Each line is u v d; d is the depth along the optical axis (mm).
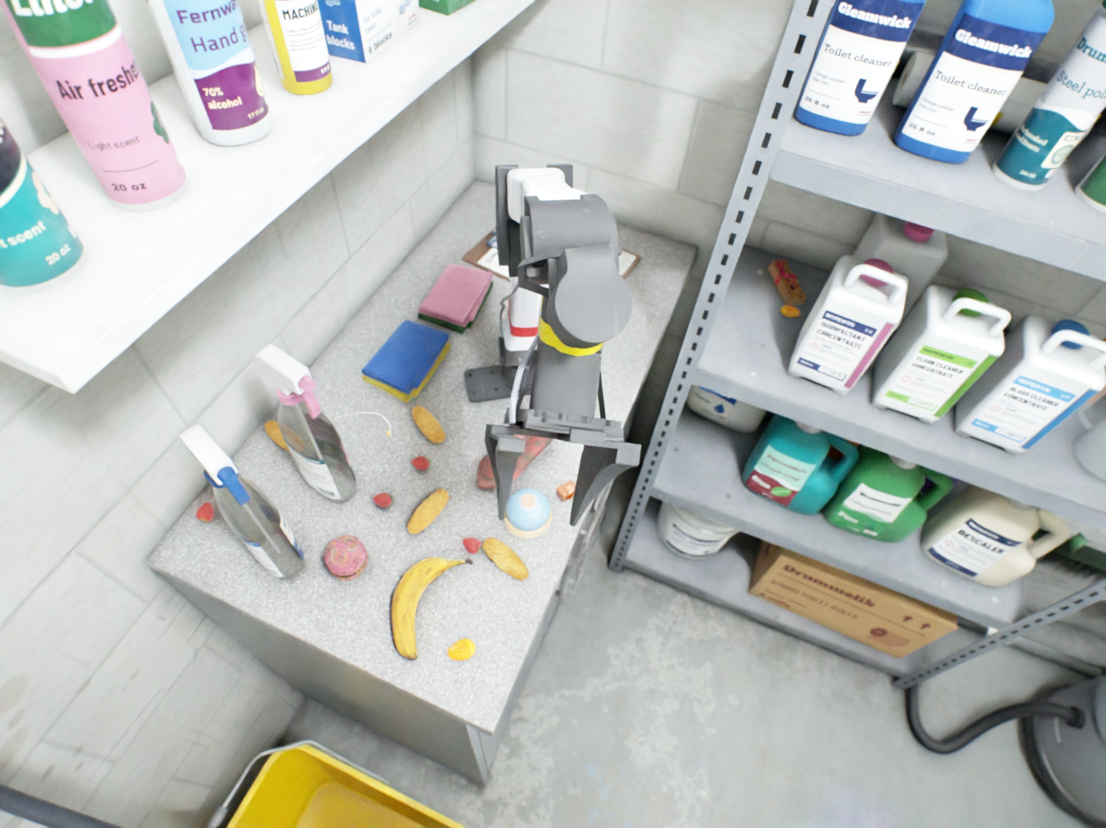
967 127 734
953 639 1805
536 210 504
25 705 755
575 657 1697
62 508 715
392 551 903
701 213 1318
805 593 1612
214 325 847
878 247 1057
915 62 807
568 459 1021
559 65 1196
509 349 961
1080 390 892
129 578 855
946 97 718
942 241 1044
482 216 1389
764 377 1099
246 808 1126
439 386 1091
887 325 936
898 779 1572
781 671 1715
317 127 608
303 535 907
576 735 1580
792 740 1610
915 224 1037
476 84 1294
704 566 1780
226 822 1387
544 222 500
